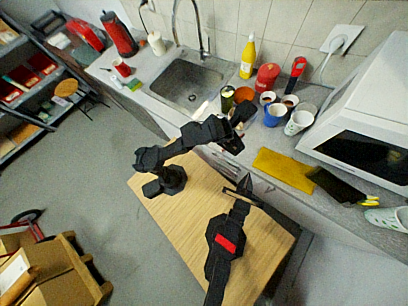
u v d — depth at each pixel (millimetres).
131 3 1116
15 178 2076
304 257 1079
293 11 606
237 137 392
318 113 654
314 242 1075
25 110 2240
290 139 674
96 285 1287
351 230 529
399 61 435
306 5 575
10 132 2247
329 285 813
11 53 1951
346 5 526
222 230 679
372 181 542
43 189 1925
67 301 1142
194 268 714
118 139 2029
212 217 773
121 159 1888
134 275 1364
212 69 946
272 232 710
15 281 1166
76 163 1995
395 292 589
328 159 574
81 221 1662
